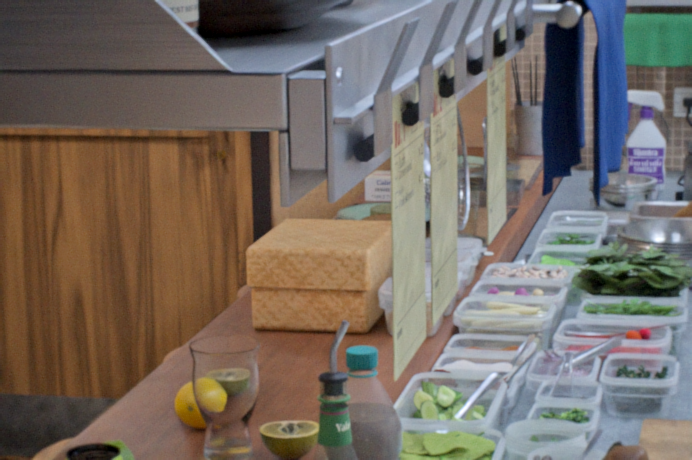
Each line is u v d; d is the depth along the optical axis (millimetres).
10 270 5074
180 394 2320
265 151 4772
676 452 2331
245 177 4839
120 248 4987
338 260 2770
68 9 654
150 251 4970
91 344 5065
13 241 5054
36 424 5138
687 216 3449
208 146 4871
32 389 5133
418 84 760
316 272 2780
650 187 3936
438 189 861
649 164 4249
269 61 675
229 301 4935
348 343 2746
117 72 655
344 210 3688
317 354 2687
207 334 2816
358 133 682
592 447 2179
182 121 653
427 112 777
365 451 1835
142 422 2370
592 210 3925
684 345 2904
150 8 647
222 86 647
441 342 2743
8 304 5096
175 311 4989
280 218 4813
